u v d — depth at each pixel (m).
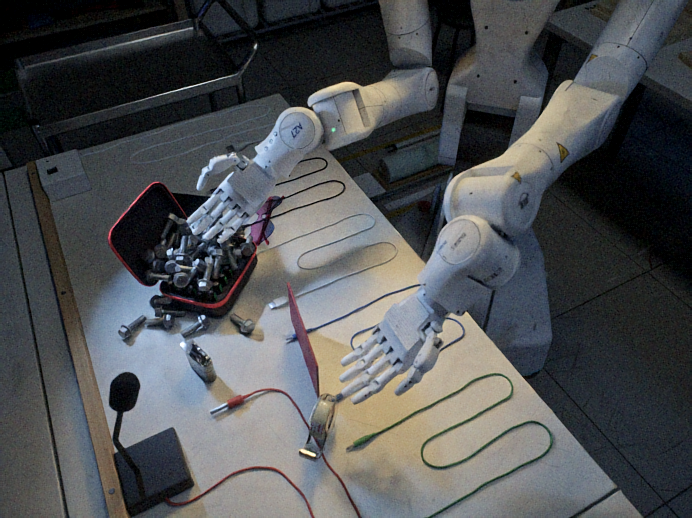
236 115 1.456
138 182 1.279
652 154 2.529
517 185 0.697
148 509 0.790
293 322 0.965
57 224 1.190
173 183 1.274
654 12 0.886
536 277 1.562
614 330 1.892
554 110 0.853
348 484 0.808
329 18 3.528
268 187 0.991
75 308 1.008
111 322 1.012
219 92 2.964
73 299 1.026
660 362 1.806
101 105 1.426
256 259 1.077
